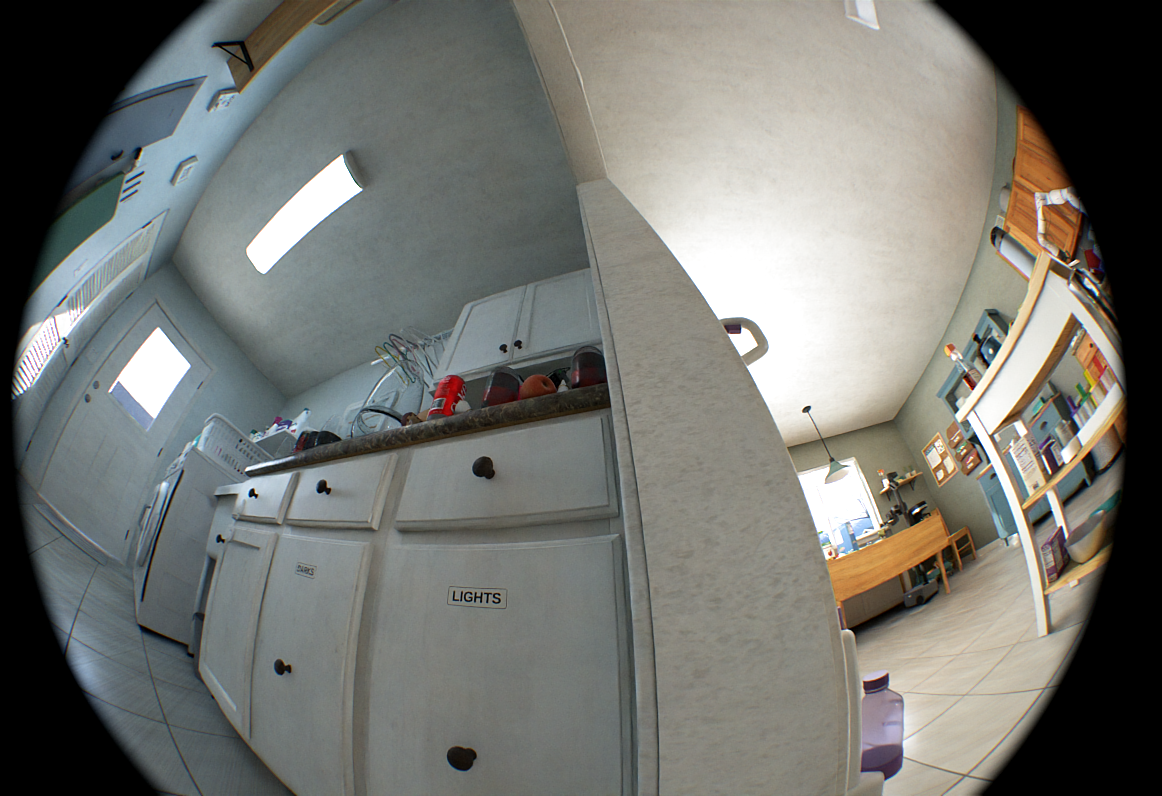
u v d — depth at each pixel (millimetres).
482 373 1145
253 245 1252
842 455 3131
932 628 684
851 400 2763
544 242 1670
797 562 163
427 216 1474
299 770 148
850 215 1259
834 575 1570
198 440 1009
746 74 754
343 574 386
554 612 296
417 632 309
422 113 979
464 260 1732
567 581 315
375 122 952
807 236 1470
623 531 354
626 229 574
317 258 1539
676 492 224
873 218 1210
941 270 1272
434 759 196
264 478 647
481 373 1147
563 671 253
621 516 367
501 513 390
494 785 172
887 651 829
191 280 1259
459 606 323
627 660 251
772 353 2308
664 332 338
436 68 782
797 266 1661
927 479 2331
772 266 1696
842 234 1387
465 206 1456
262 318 1807
